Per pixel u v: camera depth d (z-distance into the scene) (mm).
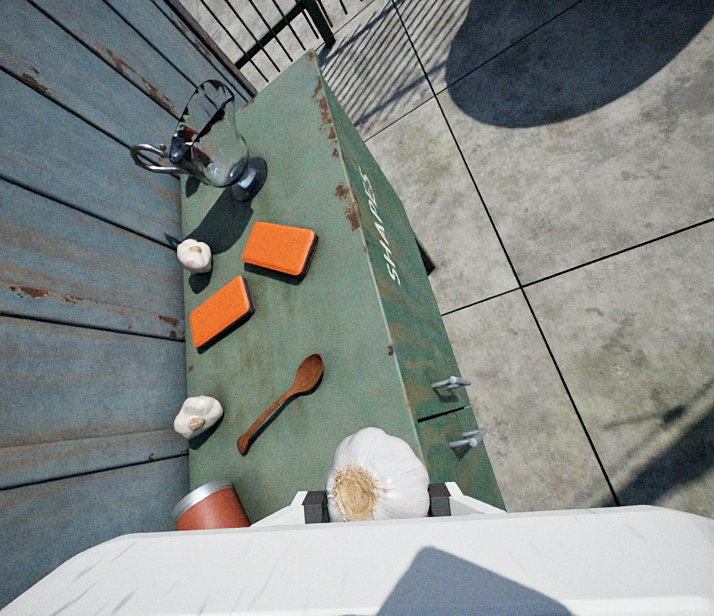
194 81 881
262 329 475
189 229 633
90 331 446
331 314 419
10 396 354
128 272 526
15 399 357
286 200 509
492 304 1280
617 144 1181
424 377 482
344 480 132
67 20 585
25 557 323
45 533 341
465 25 1626
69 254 457
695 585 67
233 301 495
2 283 377
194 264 527
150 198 618
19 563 319
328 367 404
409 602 69
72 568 92
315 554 88
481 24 1580
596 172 1196
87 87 580
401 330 460
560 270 1187
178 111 774
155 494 447
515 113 1398
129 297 513
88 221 497
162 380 513
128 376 470
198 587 80
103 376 441
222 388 491
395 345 375
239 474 439
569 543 83
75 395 406
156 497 447
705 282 986
